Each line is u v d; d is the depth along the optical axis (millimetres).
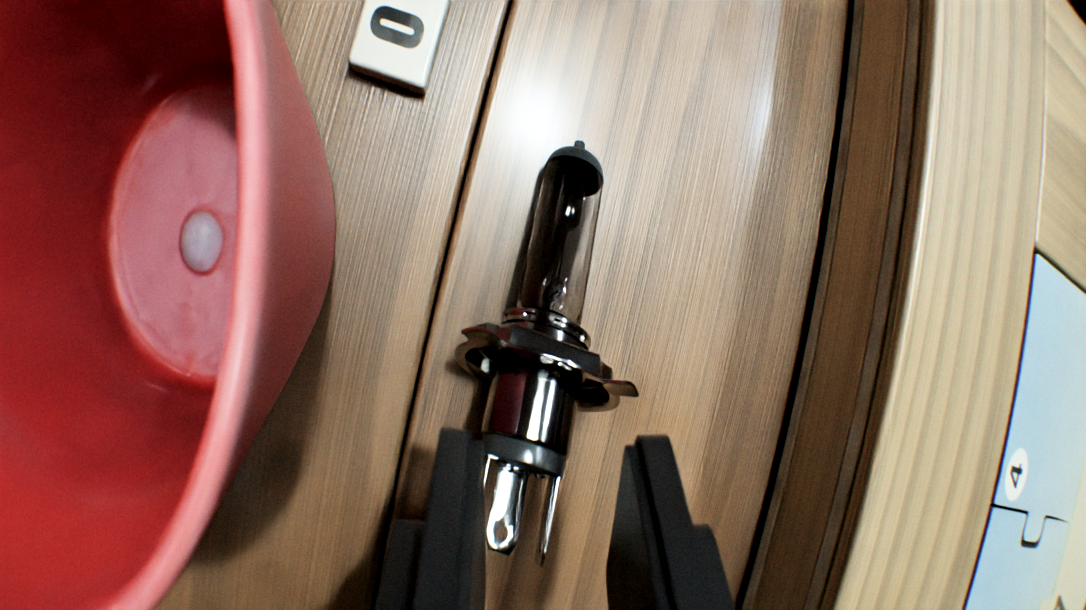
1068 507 150
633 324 162
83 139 108
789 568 150
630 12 159
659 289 163
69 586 57
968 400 133
